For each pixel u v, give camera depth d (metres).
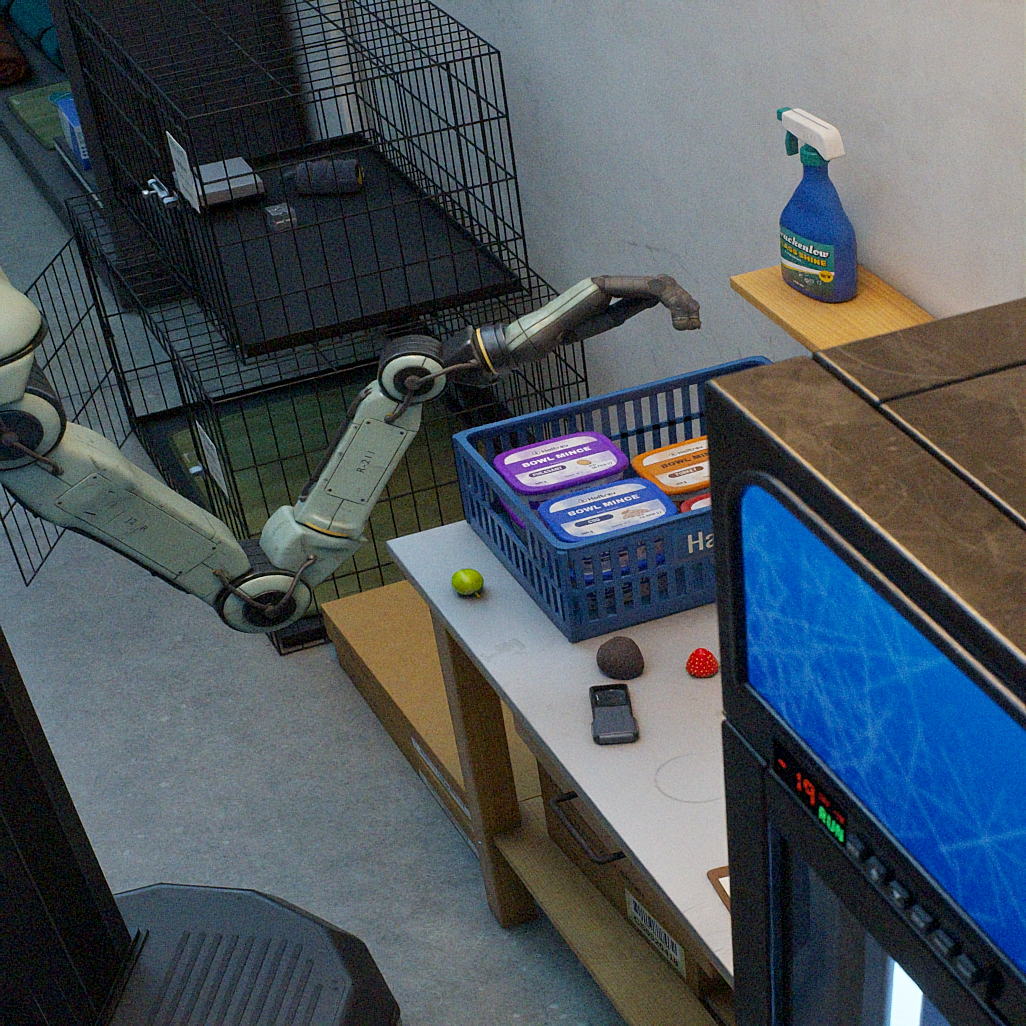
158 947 2.969
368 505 2.337
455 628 2.609
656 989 2.834
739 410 1.020
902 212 2.531
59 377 4.762
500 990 3.166
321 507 2.338
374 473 2.317
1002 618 0.873
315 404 4.520
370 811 3.519
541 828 3.115
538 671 2.528
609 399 2.726
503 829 3.112
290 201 4.016
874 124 2.504
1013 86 2.196
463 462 2.685
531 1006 3.134
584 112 3.324
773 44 2.653
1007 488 0.948
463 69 3.518
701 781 2.348
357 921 3.310
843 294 2.590
